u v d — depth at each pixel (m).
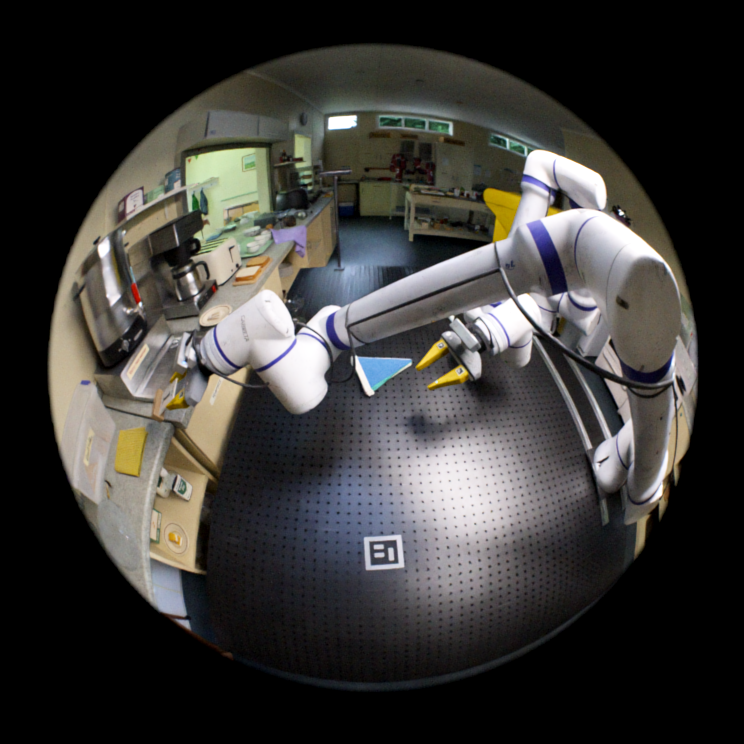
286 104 1.811
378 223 4.998
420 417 0.761
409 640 0.306
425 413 0.771
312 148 3.630
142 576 0.193
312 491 0.599
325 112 3.685
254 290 1.076
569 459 0.621
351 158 4.828
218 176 4.240
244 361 0.447
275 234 1.585
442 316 0.408
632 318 0.119
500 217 1.726
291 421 0.747
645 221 0.827
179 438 0.649
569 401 0.758
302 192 2.120
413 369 0.899
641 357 0.129
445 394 0.822
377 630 0.336
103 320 0.445
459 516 0.548
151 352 0.705
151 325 0.710
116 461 0.425
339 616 0.365
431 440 0.706
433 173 4.801
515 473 0.616
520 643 0.188
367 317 0.441
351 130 4.236
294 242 1.610
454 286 0.340
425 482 0.619
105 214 0.348
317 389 0.505
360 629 0.338
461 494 0.589
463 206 3.589
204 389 0.449
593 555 0.349
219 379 0.842
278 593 0.394
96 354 0.568
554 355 0.961
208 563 0.410
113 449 0.461
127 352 0.580
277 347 0.443
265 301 0.415
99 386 0.581
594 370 0.147
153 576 0.486
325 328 0.533
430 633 0.318
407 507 0.573
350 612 0.375
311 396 0.496
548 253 0.254
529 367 0.908
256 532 0.512
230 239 1.124
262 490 0.590
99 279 0.364
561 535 0.452
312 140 3.495
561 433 0.692
